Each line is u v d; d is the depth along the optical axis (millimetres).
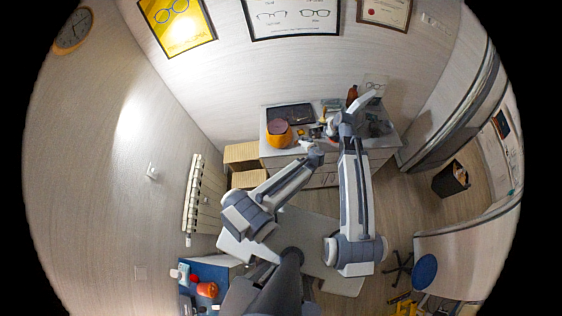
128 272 441
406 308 813
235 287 292
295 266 267
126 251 482
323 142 946
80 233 245
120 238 471
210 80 927
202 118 1268
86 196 325
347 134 491
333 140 913
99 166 416
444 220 1135
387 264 1167
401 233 1271
